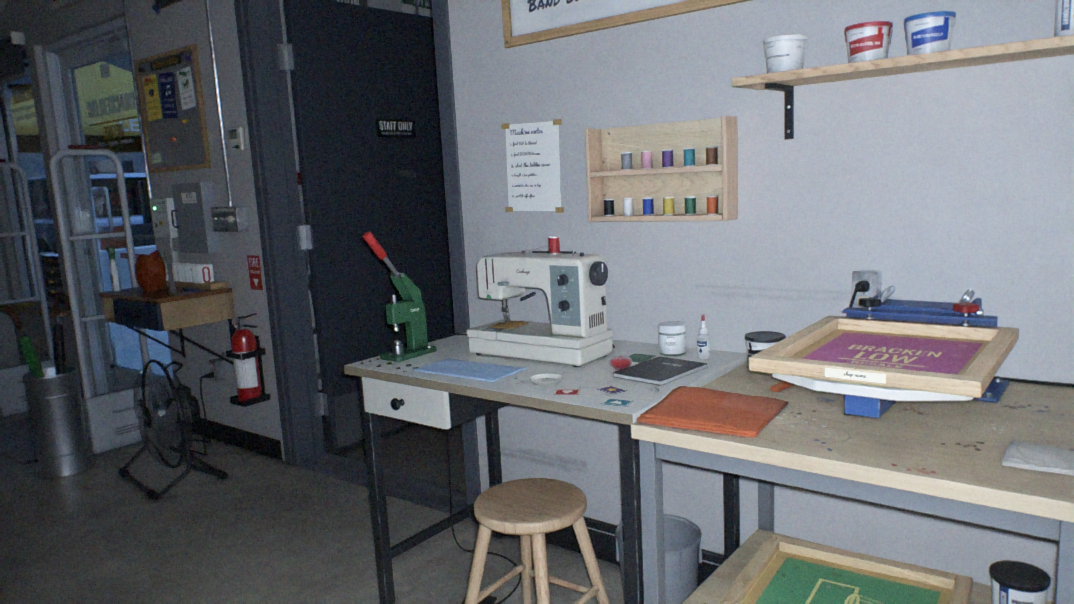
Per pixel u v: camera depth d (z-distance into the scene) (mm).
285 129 3451
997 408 1560
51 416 3561
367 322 3805
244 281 3630
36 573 2681
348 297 3708
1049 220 1659
